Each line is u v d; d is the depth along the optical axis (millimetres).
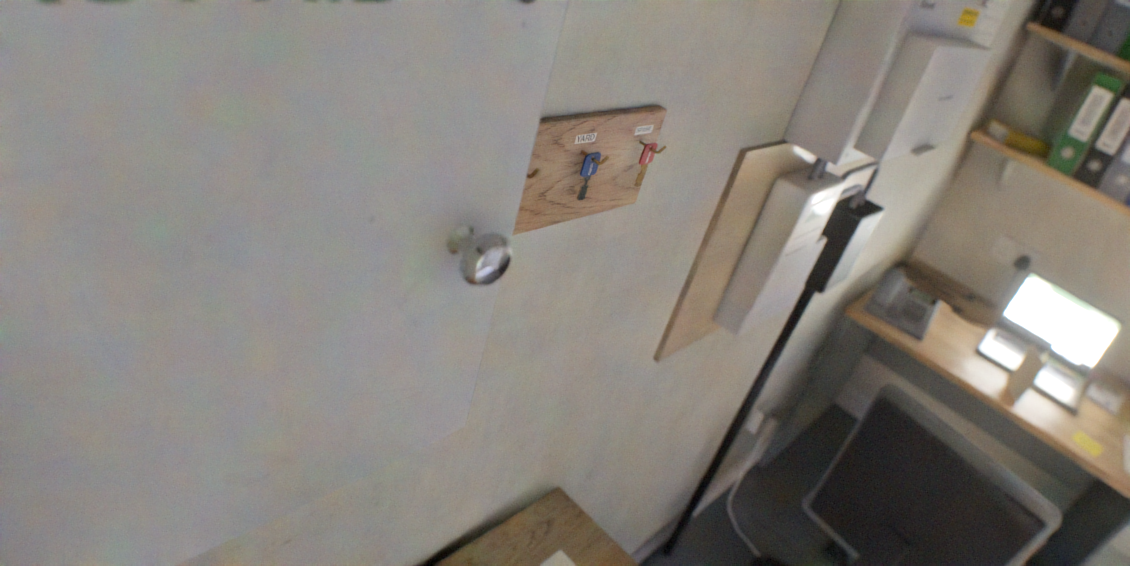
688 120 805
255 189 280
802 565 2067
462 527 977
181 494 341
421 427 469
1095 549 1687
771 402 2013
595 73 636
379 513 791
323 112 283
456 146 348
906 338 1925
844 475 1515
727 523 2148
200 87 241
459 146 350
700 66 759
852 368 2674
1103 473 1593
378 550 838
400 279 373
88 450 286
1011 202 2214
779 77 915
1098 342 1918
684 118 796
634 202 790
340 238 327
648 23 652
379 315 377
